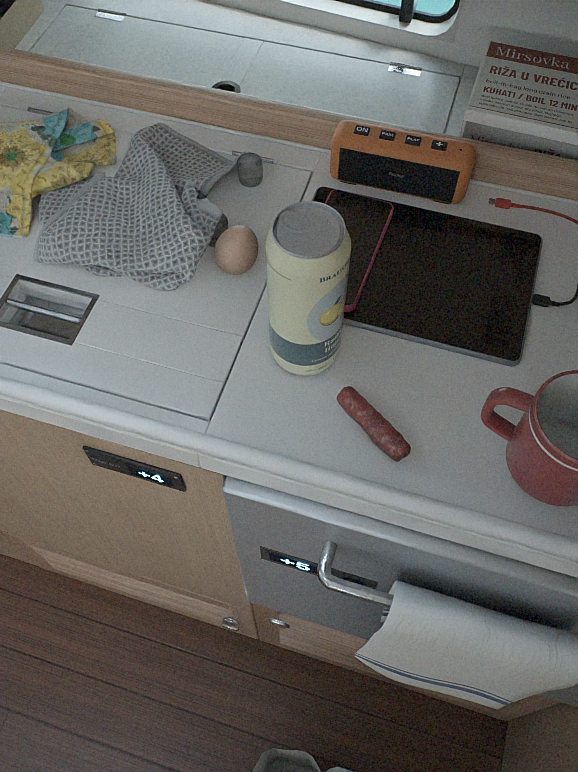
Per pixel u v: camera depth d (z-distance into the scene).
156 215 0.697
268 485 0.619
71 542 1.092
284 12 0.918
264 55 0.883
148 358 0.660
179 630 1.406
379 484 0.575
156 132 0.802
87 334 0.675
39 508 0.966
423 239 0.721
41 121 0.791
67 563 1.266
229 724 1.318
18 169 0.743
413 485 0.592
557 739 1.032
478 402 0.632
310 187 0.771
